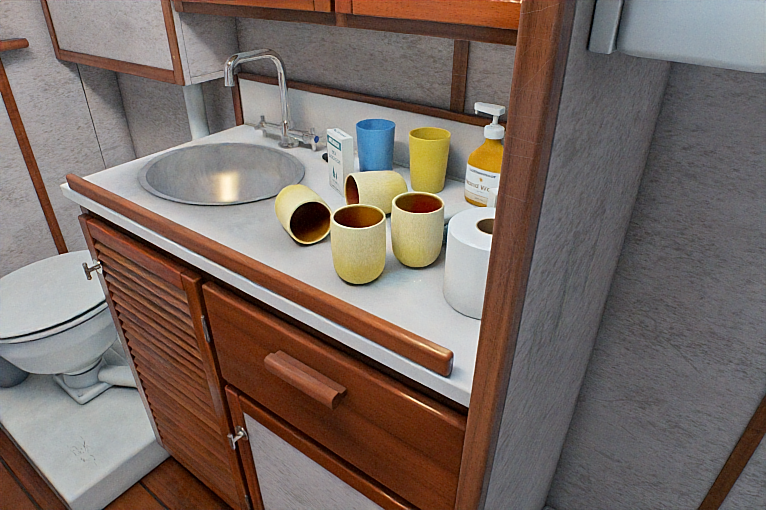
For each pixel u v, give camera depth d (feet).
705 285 2.609
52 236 5.194
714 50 0.988
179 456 4.146
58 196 5.127
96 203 2.937
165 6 3.401
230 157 3.784
